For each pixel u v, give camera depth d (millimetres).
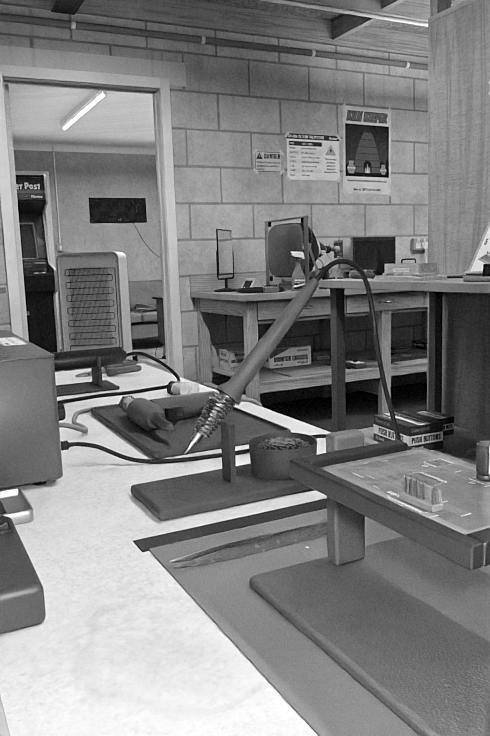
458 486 353
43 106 6032
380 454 413
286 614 386
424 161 5061
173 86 4140
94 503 595
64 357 1113
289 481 605
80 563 476
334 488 356
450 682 312
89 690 332
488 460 356
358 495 337
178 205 4246
